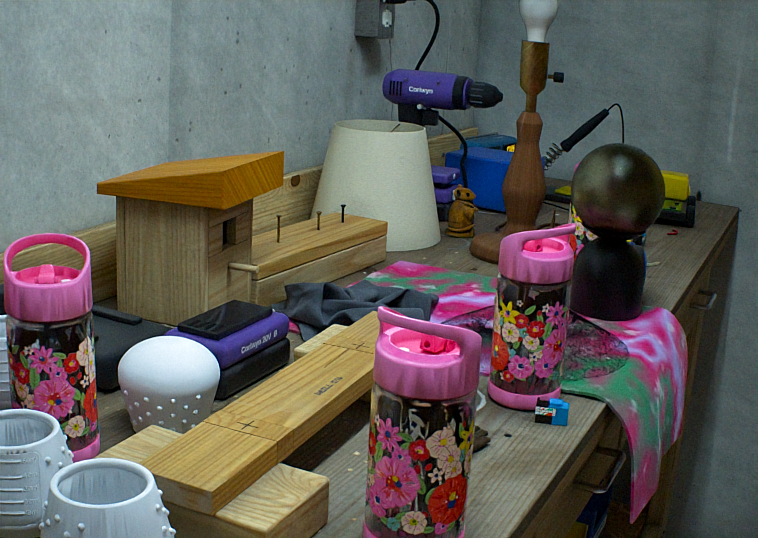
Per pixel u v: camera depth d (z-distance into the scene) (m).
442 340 0.640
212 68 1.309
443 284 1.281
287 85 1.488
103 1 1.091
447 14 1.985
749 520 2.122
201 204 0.989
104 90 1.124
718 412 2.105
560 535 1.035
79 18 1.061
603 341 1.106
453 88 1.603
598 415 0.918
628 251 1.175
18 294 0.701
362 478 0.773
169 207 1.019
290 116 1.512
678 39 1.965
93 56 1.095
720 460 2.126
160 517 0.581
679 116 2.003
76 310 0.717
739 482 2.115
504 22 2.131
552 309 0.884
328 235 1.290
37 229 1.066
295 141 1.539
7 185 1.012
